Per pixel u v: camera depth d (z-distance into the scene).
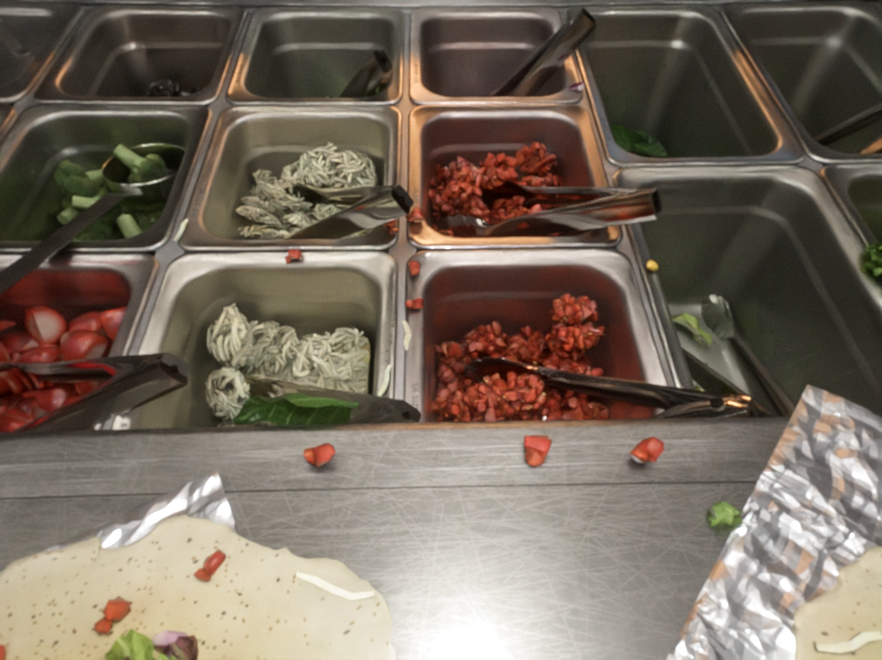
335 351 0.436
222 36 0.622
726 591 0.200
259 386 0.423
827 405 0.244
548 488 0.221
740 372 0.523
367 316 0.429
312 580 0.196
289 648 0.186
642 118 0.707
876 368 0.386
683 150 0.648
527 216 0.435
